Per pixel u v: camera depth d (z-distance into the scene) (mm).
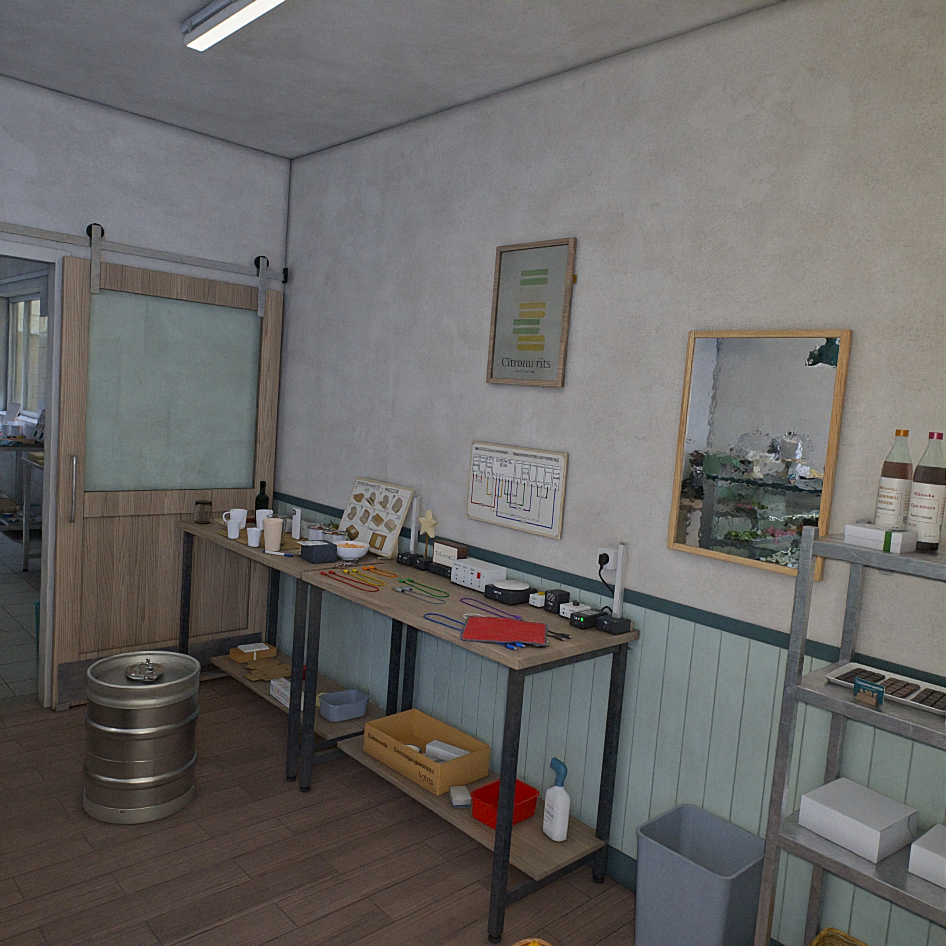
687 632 2565
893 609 2112
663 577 2633
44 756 3350
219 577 4301
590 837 2751
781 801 1974
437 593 2977
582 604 2799
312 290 4206
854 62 2172
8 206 3480
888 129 2110
